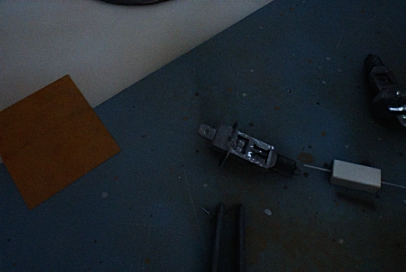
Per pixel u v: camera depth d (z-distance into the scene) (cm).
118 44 28.8
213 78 27.2
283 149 24.7
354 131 25.3
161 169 24.0
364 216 22.7
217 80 27.1
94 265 21.4
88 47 28.7
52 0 30.9
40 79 27.3
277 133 25.2
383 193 23.4
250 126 25.4
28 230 22.3
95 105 26.4
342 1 30.8
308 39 28.9
